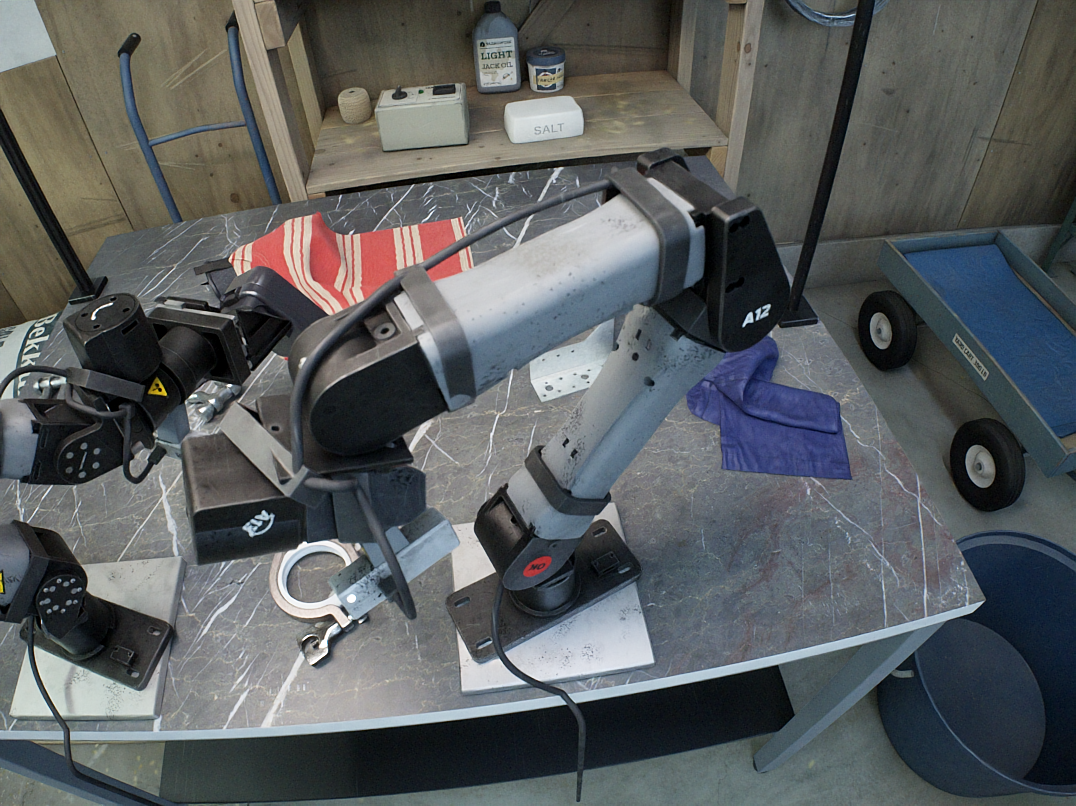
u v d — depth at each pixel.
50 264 1.753
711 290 0.386
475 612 0.604
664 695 1.153
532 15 1.493
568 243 0.353
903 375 1.991
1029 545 1.219
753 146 1.870
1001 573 1.287
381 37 1.492
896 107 1.817
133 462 0.778
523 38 1.533
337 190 1.433
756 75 1.701
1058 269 2.370
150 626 0.598
